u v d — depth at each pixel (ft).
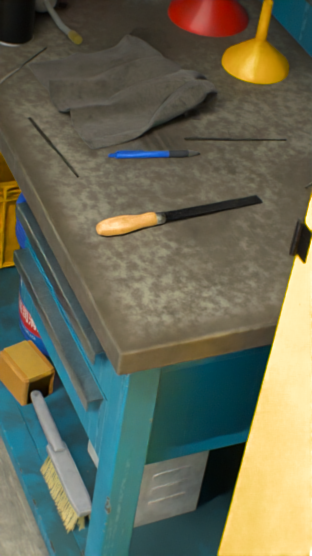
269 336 5.128
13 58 6.440
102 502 5.705
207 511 7.129
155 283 5.189
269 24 7.071
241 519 5.480
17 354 7.586
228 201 5.671
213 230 5.519
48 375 7.540
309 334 4.609
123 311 5.029
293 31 6.966
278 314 5.133
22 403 7.563
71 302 5.577
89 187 5.653
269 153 6.050
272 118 6.300
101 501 5.717
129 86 6.277
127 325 4.968
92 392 5.584
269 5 6.427
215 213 5.618
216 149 6.019
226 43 6.839
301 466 4.848
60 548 6.803
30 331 7.911
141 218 5.420
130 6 7.032
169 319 5.026
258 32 6.538
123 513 5.739
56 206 5.513
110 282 5.158
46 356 7.942
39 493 7.079
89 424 5.831
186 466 6.793
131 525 5.830
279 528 5.132
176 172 5.829
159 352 4.921
